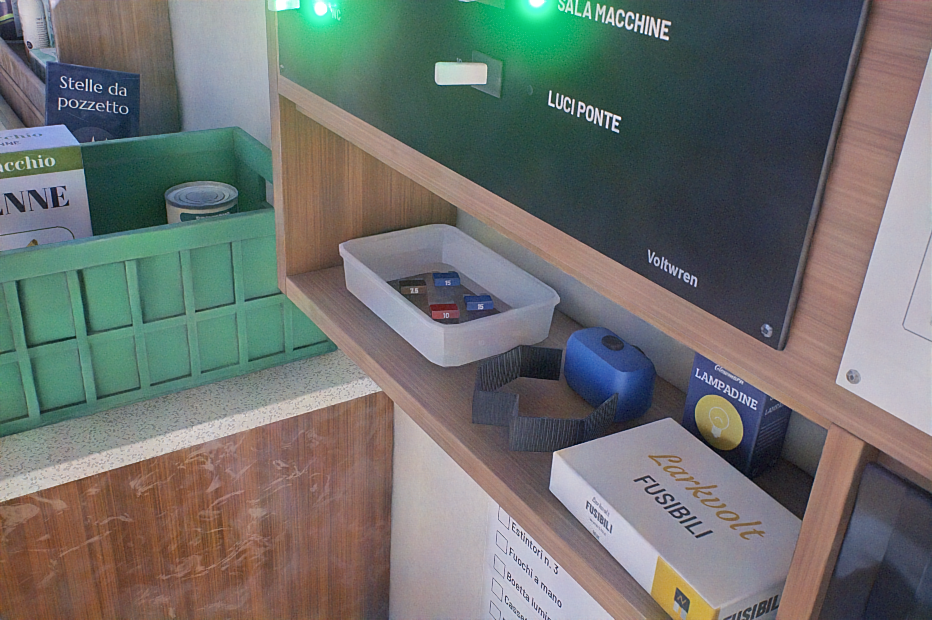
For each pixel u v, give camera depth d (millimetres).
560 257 384
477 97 402
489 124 399
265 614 926
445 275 681
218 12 1090
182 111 1296
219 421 796
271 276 839
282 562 910
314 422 858
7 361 732
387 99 471
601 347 518
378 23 462
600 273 364
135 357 797
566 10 341
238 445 820
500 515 769
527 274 607
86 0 1180
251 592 903
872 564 322
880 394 264
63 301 742
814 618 313
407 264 677
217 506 836
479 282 658
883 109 249
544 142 369
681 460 449
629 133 327
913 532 311
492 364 526
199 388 837
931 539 306
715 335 319
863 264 264
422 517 910
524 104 375
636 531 401
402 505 945
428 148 447
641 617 390
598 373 512
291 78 568
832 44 253
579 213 360
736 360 313
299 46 548
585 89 342
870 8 245
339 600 979
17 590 758
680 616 382
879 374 263
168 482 795
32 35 1573
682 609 380
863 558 315
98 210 971
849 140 260
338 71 511
